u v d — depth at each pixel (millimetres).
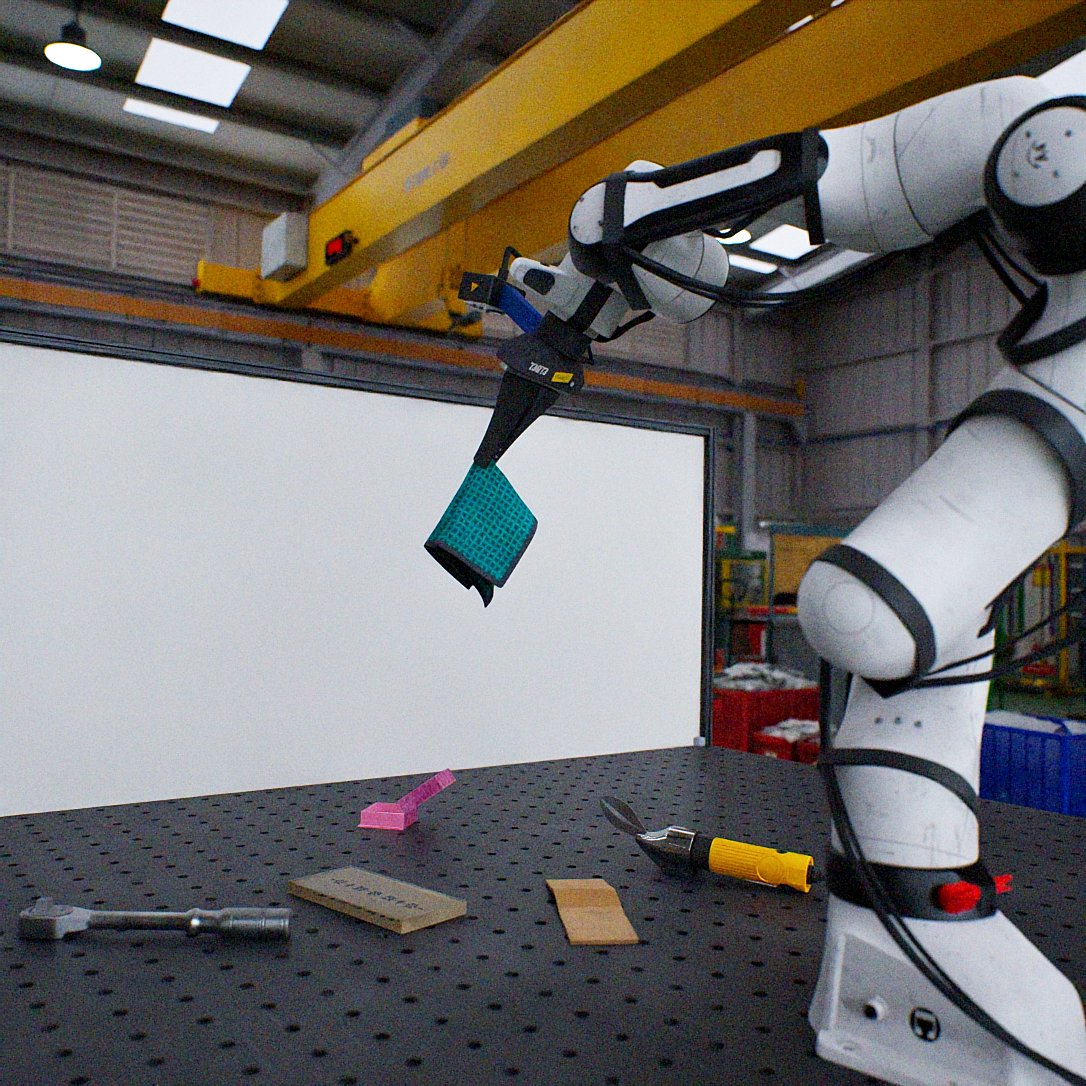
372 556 1811
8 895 1113
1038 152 702
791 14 5980
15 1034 780
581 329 1109
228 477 1666
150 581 1592
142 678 1583
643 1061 758
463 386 15205
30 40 10594
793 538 9043
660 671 2196
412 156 9582
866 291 17678
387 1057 756
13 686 1480
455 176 8863
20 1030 787
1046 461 732
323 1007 841
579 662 2071
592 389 15885
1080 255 713
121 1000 846
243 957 947
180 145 12621
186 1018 815
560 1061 755
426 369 14572
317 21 10615
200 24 10537
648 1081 727
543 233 10356
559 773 1890
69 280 11853
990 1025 677
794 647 8432
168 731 1604
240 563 1675
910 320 17061
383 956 957
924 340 16632
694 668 2253
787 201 868
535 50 7867
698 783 1818
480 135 8527
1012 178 717
